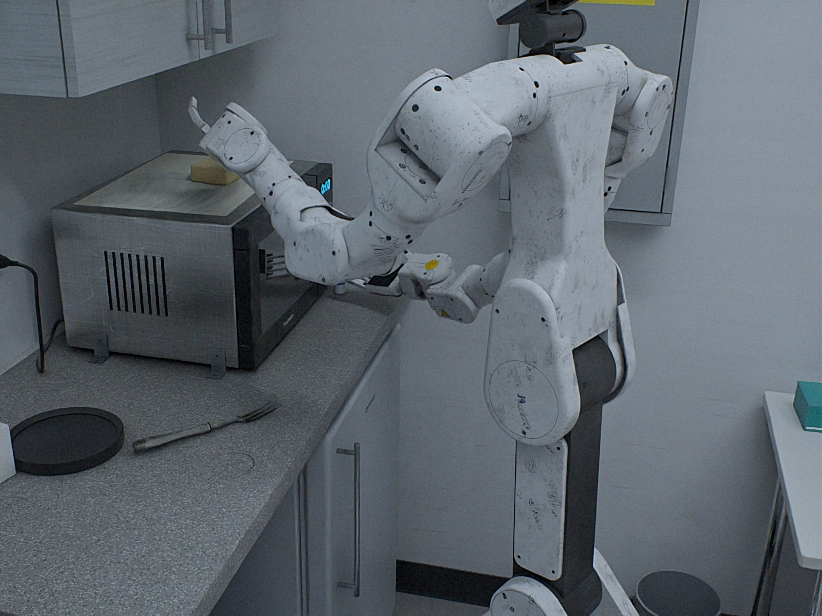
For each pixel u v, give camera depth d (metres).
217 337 1.780
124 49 1.467
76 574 1.256
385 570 2.331
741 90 1.964
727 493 2.301
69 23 1.326
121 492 1.433
